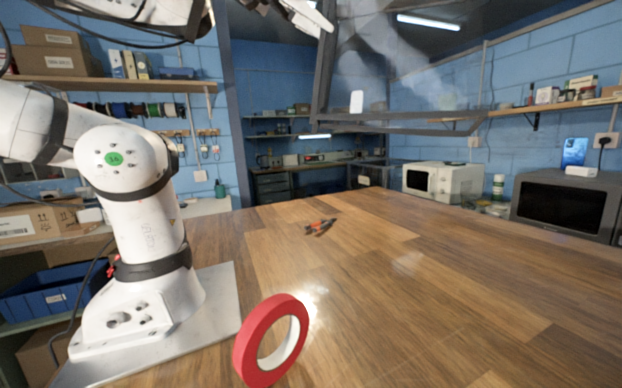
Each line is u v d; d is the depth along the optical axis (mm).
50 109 337
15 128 308
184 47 1461
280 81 3783
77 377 348
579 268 550
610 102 975
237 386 329
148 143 339
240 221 1031
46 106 333
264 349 386
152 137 364
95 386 337
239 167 1736
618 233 849
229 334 411
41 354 1121
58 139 342
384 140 4807
